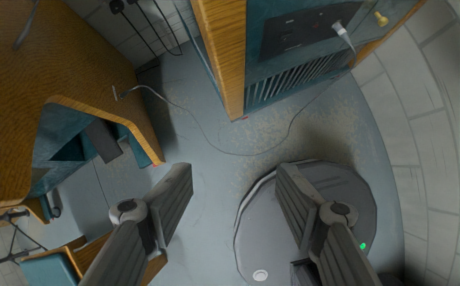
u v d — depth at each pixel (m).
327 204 0.067
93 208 0.825
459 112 0.231
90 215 0.824
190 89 0.822
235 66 0.279
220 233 0.767
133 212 0.063
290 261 0.490
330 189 0.497
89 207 0.828
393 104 0.570
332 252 0.051
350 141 0.749
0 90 0.107
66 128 0.405
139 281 0.052
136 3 0.439
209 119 0.805
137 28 0.604
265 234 0.504
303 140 0.768
